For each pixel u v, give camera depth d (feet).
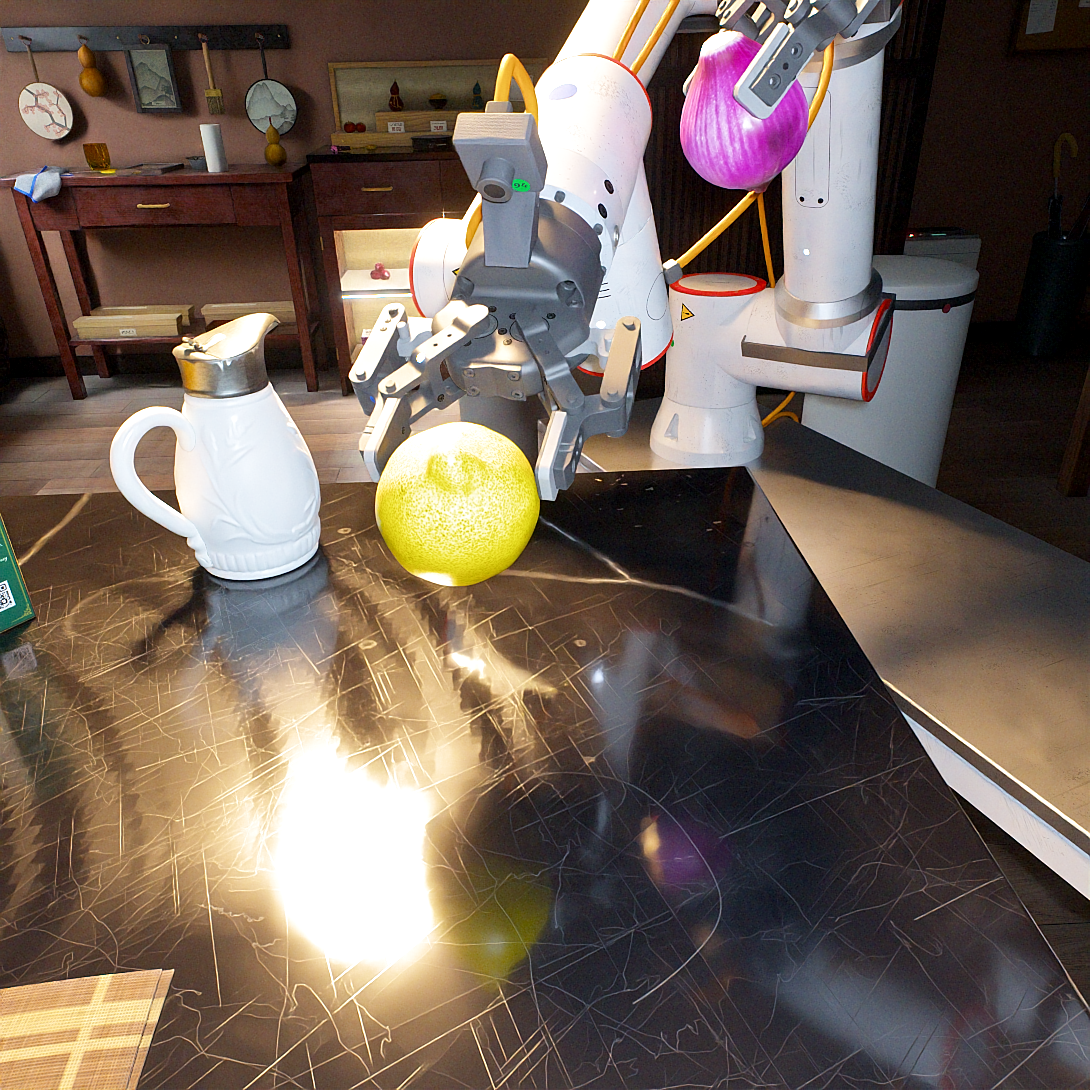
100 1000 1.110
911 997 1.100
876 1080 1.014
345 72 10.928
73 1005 1.105
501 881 1.263
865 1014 1.082
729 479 2.429
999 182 11.967
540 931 1.190
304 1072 1.035
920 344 6.610
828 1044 1.050
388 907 1.230
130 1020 1.086
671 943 1.170
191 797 1.423
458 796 1.409
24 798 1.432
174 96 10.833
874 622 2.697
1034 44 11.182
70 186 10.473
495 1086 1.016
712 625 1.813
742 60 1.518
